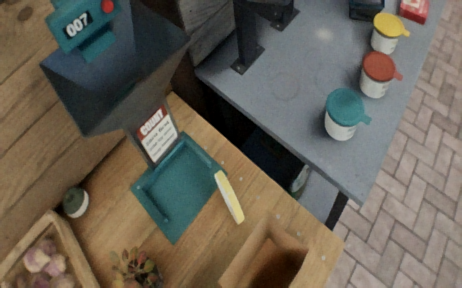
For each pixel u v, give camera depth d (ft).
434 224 4.743
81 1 1.299
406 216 4.871
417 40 3.416
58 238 2.196
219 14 3.206
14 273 1.941
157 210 2.262
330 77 3.127
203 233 2.241
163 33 1.541
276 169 4.825
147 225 2.291
